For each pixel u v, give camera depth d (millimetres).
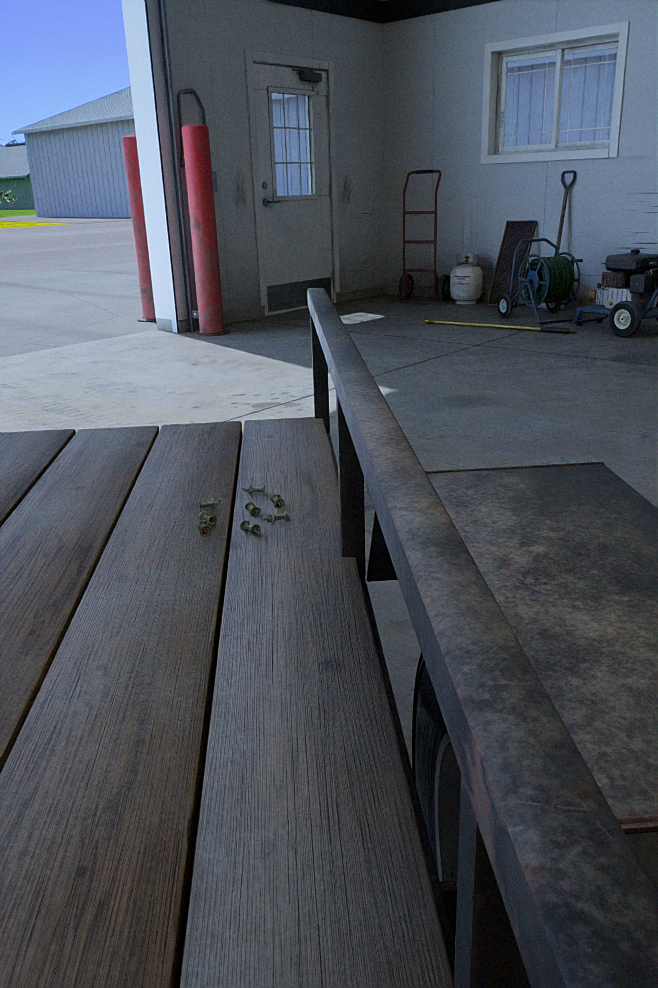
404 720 1714
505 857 289
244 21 6481
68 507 1424
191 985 554
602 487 940
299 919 601
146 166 6297
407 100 7768
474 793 336
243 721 829
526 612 672
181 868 653
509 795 295
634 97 6430
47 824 703
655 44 6222
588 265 7069
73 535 1305
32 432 1883
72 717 846
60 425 4032
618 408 3992
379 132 7998
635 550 778
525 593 704
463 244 7820
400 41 7637
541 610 675
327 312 1468
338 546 1227
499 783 303
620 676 582
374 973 558
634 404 4053
